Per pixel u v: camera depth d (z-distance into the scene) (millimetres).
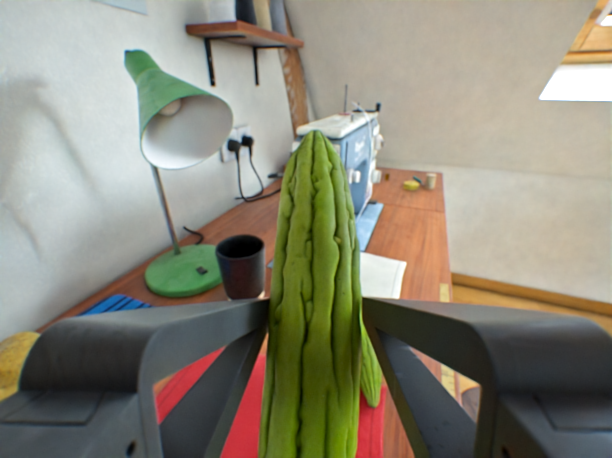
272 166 1101
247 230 726
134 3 513
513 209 1472
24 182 414
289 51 1053
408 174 1164
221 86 762
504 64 946
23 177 412
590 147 1150
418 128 1312
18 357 319
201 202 767
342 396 92
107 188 527
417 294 507
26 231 426
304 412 89
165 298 498
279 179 1104
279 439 89
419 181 1058
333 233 114
